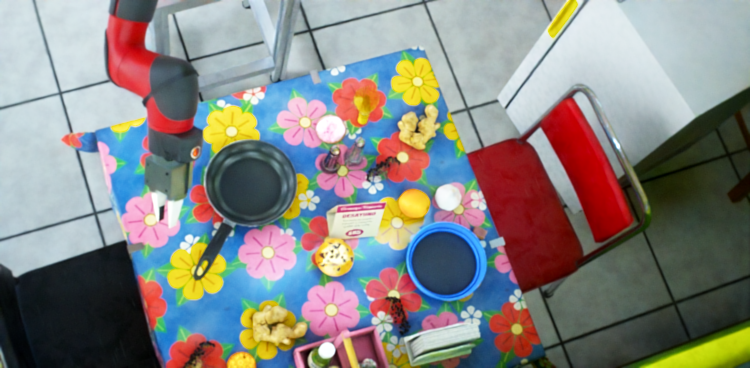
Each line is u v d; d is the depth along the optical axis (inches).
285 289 86.87
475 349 87.87
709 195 129.35
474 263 90.19
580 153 96.59
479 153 106.56
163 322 84.36
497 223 104.20
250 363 84.03
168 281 85.49
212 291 85.82
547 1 134.51
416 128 93.48
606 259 124.34
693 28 96.76
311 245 88.42
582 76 107.83
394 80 94.64
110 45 72.19
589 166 95.92
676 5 97.28
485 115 127.82
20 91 119.20
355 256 88.76
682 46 95.93
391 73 94.82
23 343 84.65
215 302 85.57
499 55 130.81
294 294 86.86
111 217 116.26
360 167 91.42
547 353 119.44
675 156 128.77
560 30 107.36
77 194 116.46
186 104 70.67
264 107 91.75
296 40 126.92
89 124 119.28
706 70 95.52
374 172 91.48
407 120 92.29
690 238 127.03
